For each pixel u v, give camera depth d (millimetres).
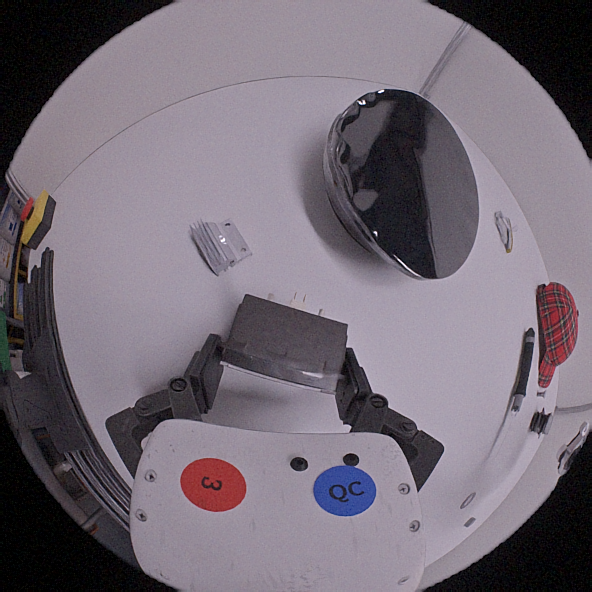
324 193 204
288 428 152
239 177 194
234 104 227
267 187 196
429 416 170
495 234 254
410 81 333
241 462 52
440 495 145
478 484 151
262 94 243
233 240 172
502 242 255
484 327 205
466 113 310
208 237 157
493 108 204
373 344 177
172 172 186
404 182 142
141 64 82
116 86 89
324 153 162
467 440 169
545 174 176
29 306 102
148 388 140
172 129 202
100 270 151
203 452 52
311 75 286
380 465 55
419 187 143
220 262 152
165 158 189
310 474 51
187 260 169
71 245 146
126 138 190
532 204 283
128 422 61
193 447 52
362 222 137
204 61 159
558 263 250
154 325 153
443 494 146
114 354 139
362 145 144
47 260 119
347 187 139
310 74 282
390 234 137
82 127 104
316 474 51
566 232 181
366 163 143
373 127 144
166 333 153
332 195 162
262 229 185
